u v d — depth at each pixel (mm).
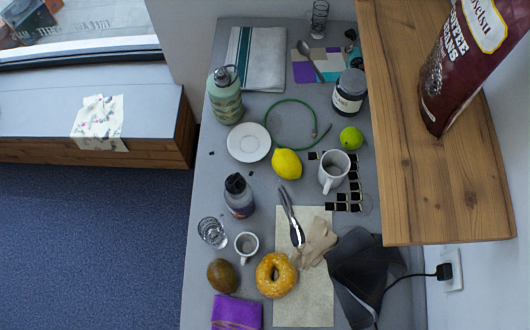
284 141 1035
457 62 412
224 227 927
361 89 954
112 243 1811
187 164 1864
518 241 456
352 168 993
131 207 1900
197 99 1803
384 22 639
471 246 603
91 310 1649
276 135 1044
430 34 628
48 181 1967
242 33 1209
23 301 1644
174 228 1851
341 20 1276
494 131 536
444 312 680
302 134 1044
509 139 497
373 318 790
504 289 476
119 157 1800
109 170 1998
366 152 1017
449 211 479
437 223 472
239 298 848
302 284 858
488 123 542
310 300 840
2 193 1929
